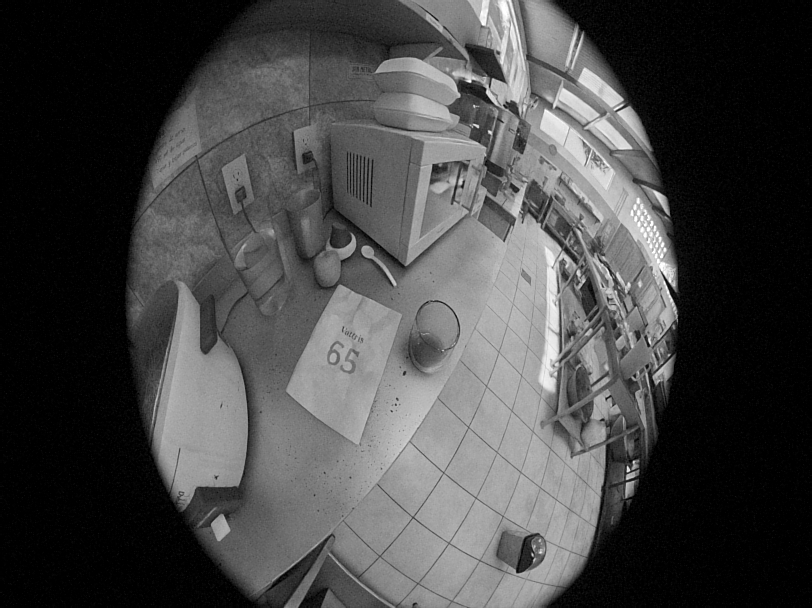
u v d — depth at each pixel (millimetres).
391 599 336
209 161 159
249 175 285
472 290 463
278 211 430
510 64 1588
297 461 202
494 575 385
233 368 196
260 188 336
